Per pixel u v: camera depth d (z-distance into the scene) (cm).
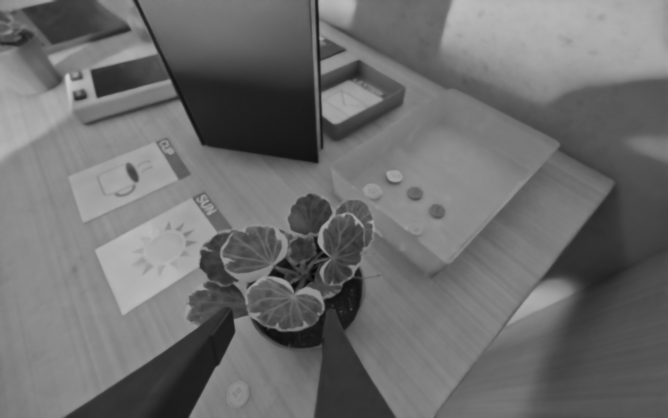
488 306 27.6
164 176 36.3
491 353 63.5
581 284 49.8
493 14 38.8
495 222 33.3
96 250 30.1
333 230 19.7
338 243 19.7
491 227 32.9
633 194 37.2
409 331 26.1
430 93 48.6
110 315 26.3
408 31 50.0
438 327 26.3
